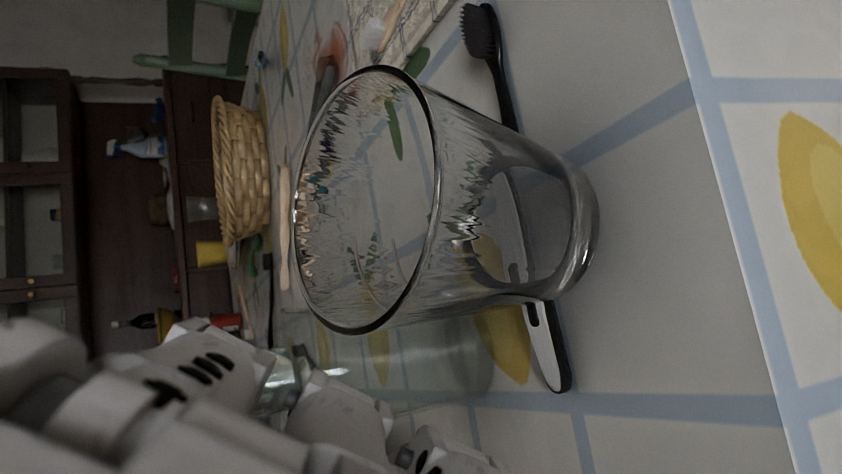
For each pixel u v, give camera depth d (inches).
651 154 7.69
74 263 93.13
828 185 7.50
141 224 110.91
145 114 116.17
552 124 9.58
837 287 7.15
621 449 8.64
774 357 6.44
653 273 7.81
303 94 25.62
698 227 7.09
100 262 106.49
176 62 55.09
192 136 102.30
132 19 120.83
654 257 7.78
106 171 110.67
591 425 9.24
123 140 113.28
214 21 128.07
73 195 95.84
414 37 13.96
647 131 7.73
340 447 2.13
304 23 24.51
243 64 56.33
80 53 114.99
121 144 112.95
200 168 101.51
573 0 8.87
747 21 7.64
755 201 6.92
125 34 119.49
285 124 29.74
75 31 115.61
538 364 10.47
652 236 7.78
